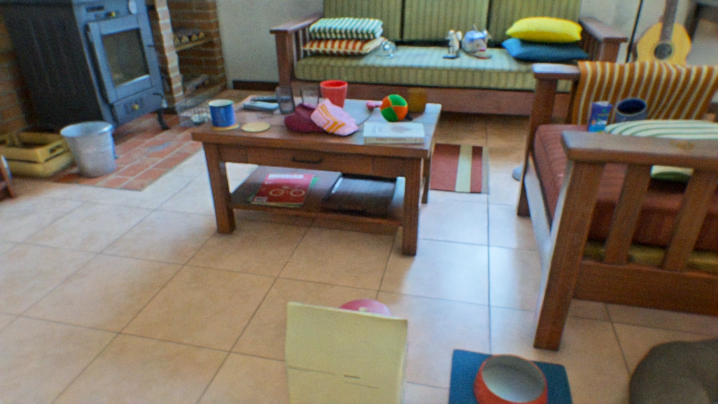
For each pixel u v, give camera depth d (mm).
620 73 1635
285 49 2790
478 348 1328
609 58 2435
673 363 1052
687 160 981
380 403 918
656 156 991
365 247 1792
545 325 1279
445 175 2351
